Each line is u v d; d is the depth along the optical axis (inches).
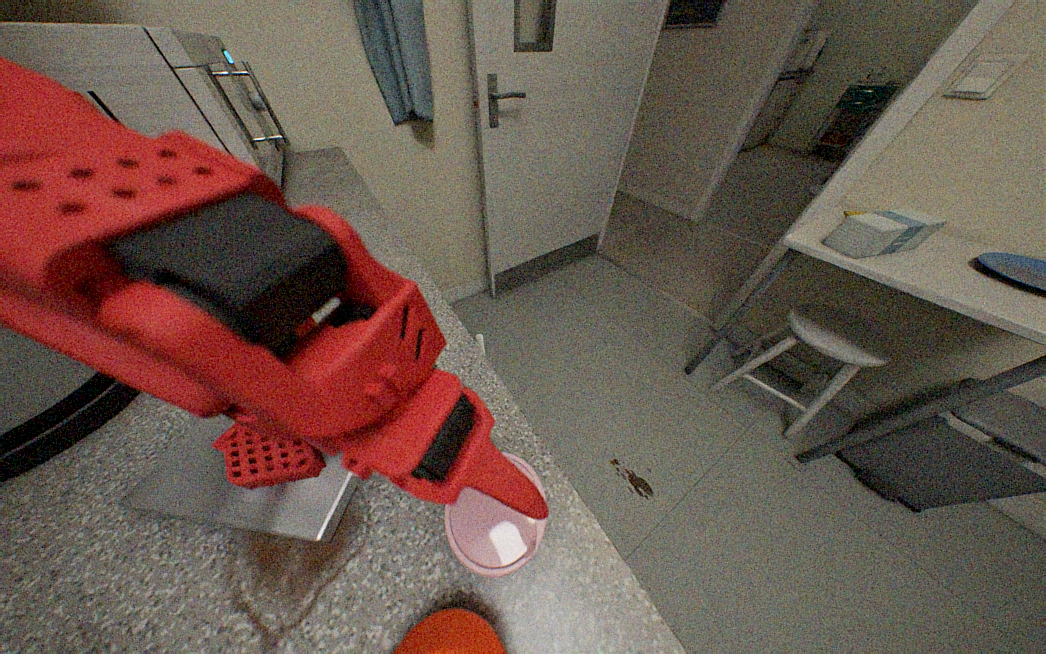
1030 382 31.92
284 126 34.11
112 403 9.89
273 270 2.50
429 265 58.20
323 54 32.23
